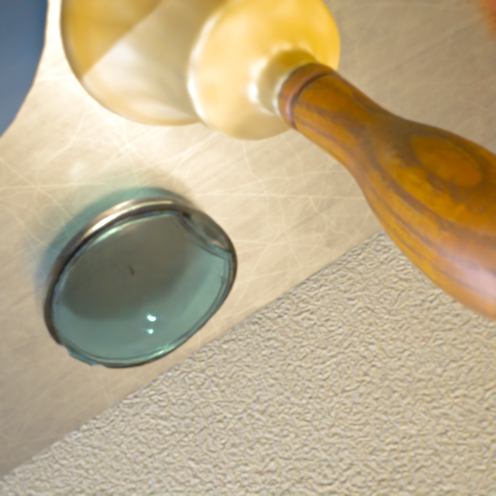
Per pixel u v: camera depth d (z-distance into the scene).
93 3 0.175
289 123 0.153
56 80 0.195
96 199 0.231
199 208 0.256
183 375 0.309
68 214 0.229
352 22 0.234
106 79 0.192
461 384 0.267
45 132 0.204
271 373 0.297
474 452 0.249
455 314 0.287
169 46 0.163
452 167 0.111
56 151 0.211
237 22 0.152
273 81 0.153
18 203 0.216
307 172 0.272
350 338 0.295
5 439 0.284
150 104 0.198
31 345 0.258
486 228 0.104
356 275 0.314
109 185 0.230
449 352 0.277
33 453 0.299
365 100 0.138
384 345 0.288
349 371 0.286
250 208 0.269
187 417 0.296
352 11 0.230
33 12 0.167
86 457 0.298
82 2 0.175
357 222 0.307
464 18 0.257
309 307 0.311
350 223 0.305
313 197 0.283
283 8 0.154
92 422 0.308
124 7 0.171
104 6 0.174
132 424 0.302
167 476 0.281
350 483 0.257
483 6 0.258
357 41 0.240
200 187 0.250
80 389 0.287
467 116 0.297
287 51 0.155
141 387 0.312
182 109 0.181
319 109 0.141
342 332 0.298
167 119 0.213
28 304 0.244
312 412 0.280
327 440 0.271
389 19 0.240
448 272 0.111
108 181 0.228
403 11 0.241
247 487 0.269
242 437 0.282
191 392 0.303
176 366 0.313
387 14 0.238
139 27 0.170
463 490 0.242
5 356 0.254
